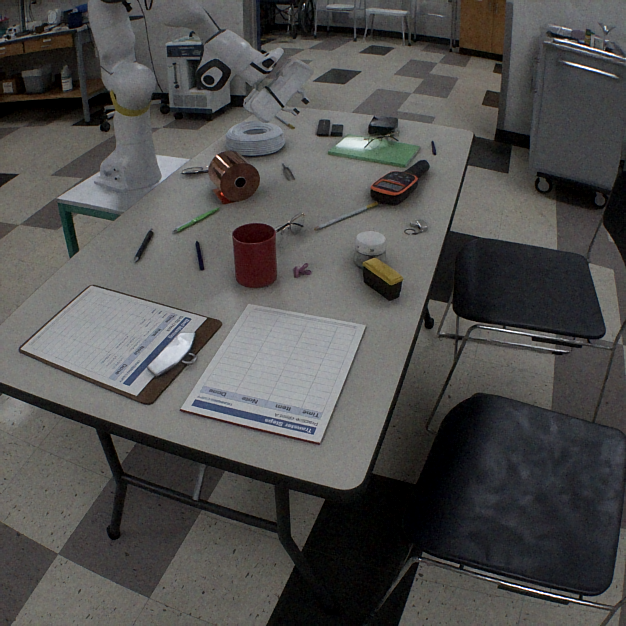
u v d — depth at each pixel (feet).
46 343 3.328
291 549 3.995
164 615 4.448
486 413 4.206
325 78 16.768
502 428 4.085
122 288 3.774
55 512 5.217
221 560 4.898
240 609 4.522
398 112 14.070
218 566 4.850
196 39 12.633
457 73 18.025
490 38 19.847
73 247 5.851
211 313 3.547
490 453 3.915
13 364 3.206
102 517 5.208
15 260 8.852
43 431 6.031
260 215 4.495
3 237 9.509
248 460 2.693
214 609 4.516
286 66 4.770
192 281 3.814
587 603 2.989
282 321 3.457
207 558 4.911
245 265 3.647
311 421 2.858
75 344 3.318
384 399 2.983
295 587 4.692
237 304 3.613
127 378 3.095
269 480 2.676
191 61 12.882
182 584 4.696
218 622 4.420
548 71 8.812
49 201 10.519
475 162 11.571
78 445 5.895
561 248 8.918
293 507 5.345
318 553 4.956
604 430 4.004
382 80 16.686
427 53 20.563
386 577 4.745
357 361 3.205
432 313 7.569
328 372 3.122
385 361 3.202
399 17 22.372
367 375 3.120
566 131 9.376
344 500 2.593
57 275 3.928
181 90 13.225
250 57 4.622
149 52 14.247
